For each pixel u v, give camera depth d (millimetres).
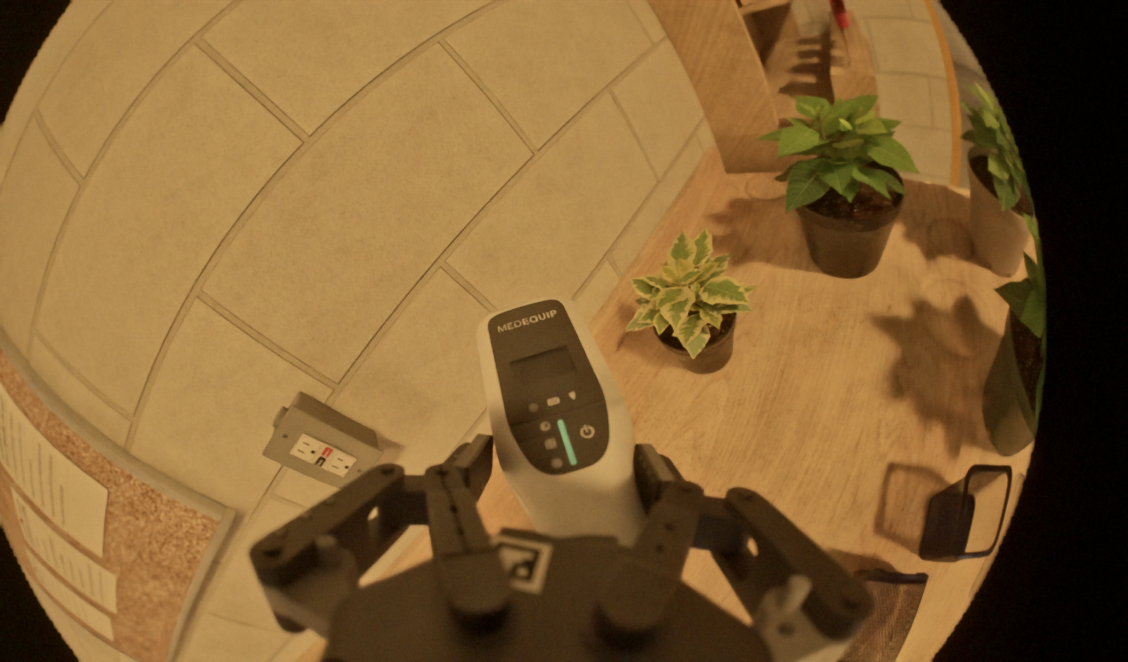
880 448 175
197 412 255
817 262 321
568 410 129
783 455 256
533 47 329
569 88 371
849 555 145
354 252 309
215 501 279
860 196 224
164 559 226
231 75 188
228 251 242
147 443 222
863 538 143
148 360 214
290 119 236
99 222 151
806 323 311
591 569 53
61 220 116
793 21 468
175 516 237
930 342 164
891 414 180
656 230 519
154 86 143
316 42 218
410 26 256
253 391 286
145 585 201
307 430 283
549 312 172
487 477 129
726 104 472
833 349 268
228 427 277
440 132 314
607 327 498
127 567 185
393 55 261
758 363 338
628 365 490
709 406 357
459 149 331
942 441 115
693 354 307
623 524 91
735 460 294
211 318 247
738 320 392
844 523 168
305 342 306
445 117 311
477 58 303
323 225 285
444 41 279
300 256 282
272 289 275
